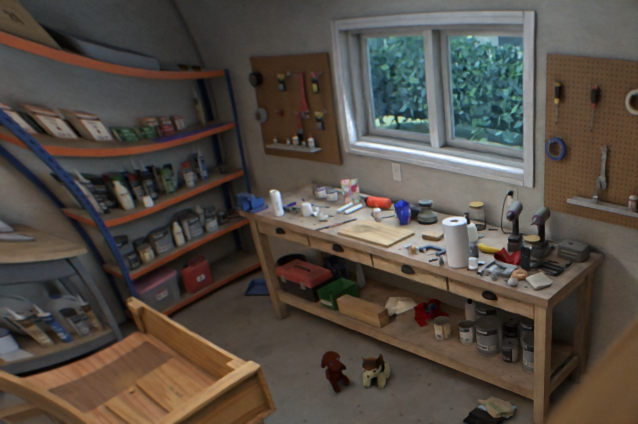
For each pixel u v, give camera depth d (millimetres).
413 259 2853
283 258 4331
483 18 2575
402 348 3457
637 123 2487
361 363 3590
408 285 3998
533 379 3081
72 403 2070
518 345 3369
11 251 3004
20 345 3273
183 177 3894
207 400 1806
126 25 3535
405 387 3388
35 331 3191
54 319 3222
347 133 3481
